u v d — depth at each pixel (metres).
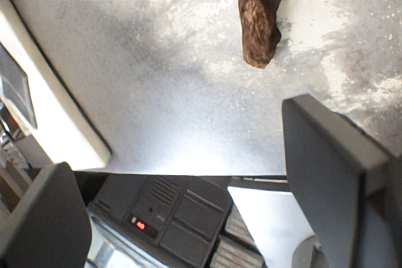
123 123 0.413
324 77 0.204
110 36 0.304
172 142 0.376
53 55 0.401
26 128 0.837
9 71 0.465
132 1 0.255
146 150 0.428
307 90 0.221
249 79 0.247
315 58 0.199
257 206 0.423
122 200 1.882
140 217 1.819
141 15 0.261
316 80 0.210
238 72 0.248
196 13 0.230
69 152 0.551
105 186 1.936
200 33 0.242
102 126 0.458
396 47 0.153
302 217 0.383
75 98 0.450
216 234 1.757
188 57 0.267
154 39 0.274
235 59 0.241
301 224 0.395
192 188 1.931
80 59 0.366
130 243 1.800
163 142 0.387
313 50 0.196
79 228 0.070
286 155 0.074
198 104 0.302
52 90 0.425
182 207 1.858
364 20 0.157
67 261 0.059
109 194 1.904
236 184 0.427
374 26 0.155
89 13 0.296
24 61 0.404
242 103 0.269
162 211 1.851
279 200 0.385
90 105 0.435
